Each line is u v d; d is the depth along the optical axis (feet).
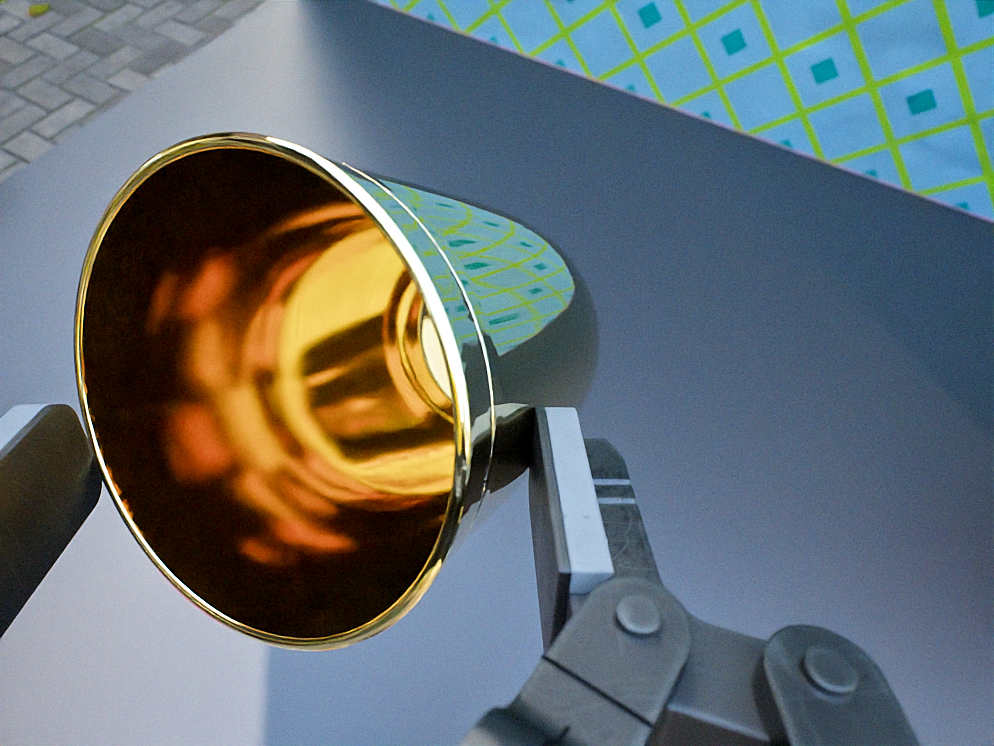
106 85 7.046
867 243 2.272
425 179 2.381
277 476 0.457
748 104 2.490
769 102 2.443
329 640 0.312
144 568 1.584
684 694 0.218
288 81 2.682
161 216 0.346
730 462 1.791
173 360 0.413
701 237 2.263
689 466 1.780
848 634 1.551
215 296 0.426
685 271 2.173
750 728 0.208
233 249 0.411
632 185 2.399
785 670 0.208
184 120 2.523
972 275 2.204
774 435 1.841
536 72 2.771
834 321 2.075
